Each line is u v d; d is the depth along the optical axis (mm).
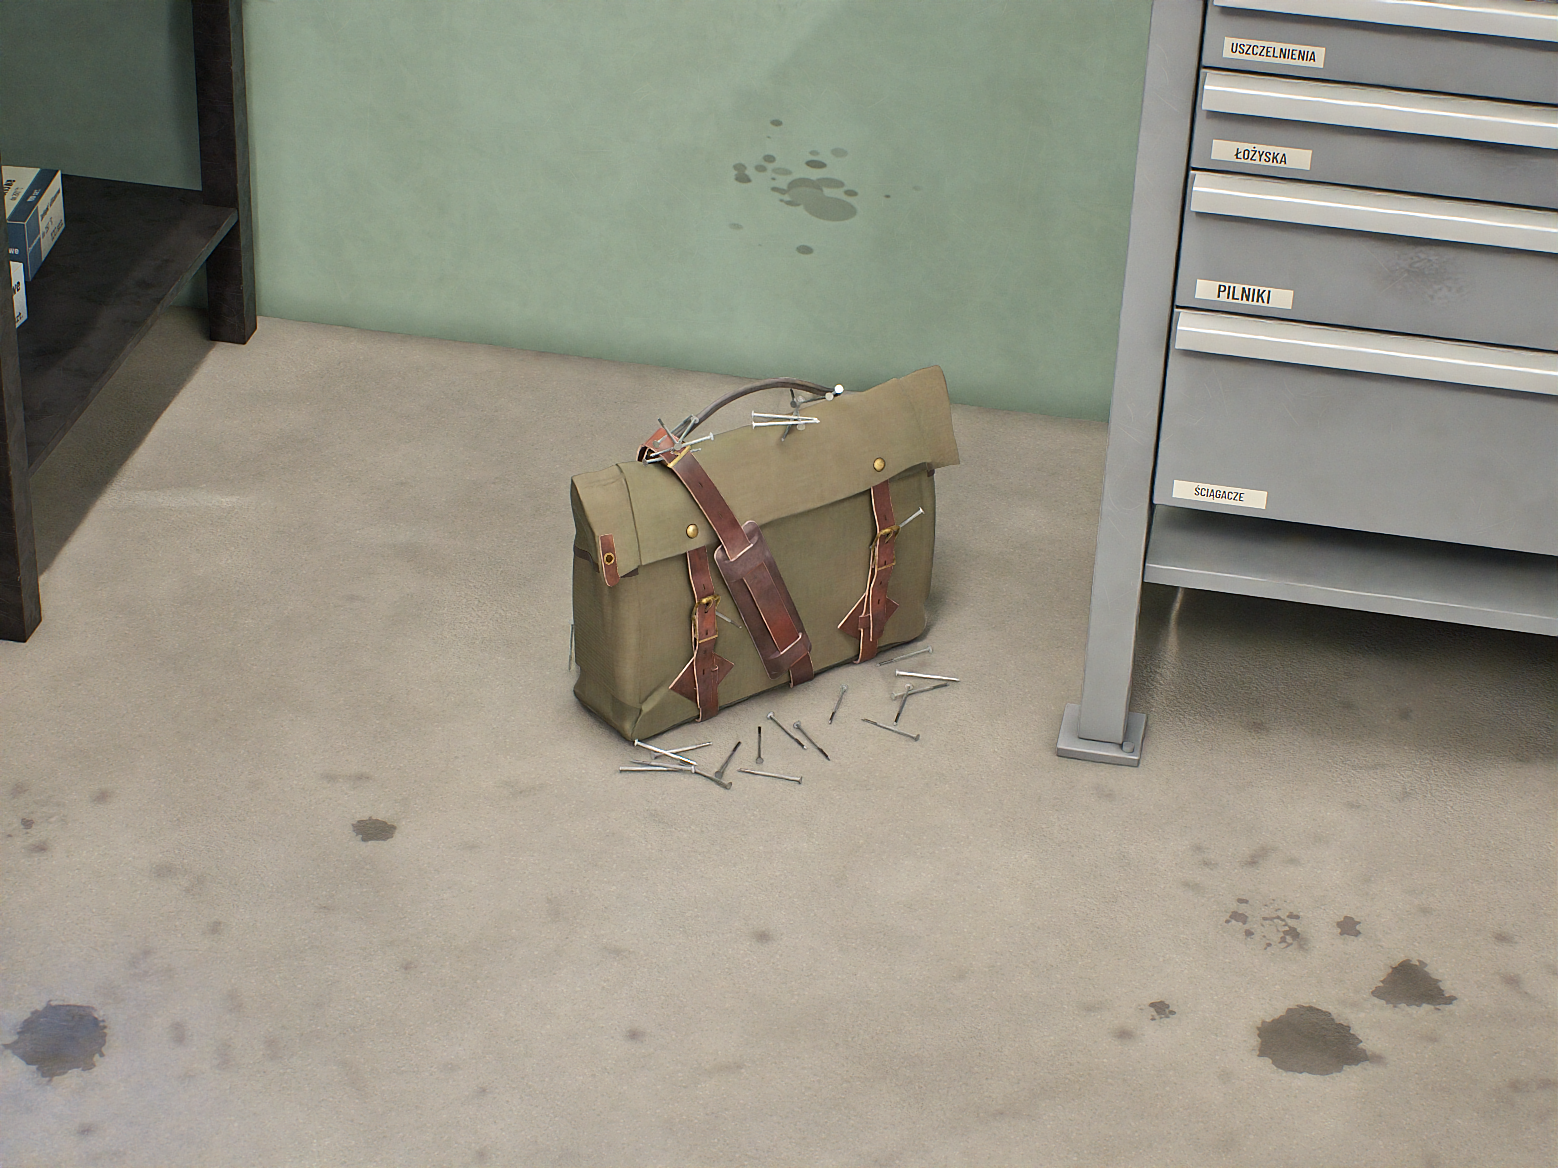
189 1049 2830
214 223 3797
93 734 3225
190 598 3442
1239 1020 2918
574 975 2936
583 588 3194
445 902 3019
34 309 3599
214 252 3868
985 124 3686
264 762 3196
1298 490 3070
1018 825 3155
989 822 3157
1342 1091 2841
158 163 3912
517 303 3913
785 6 3662
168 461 3683
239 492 3631
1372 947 3014
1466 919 3056
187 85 3853
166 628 3392
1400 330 2971
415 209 3876
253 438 3734
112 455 3689
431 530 3578
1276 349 2970
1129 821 3168
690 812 3153
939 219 3754
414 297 3935
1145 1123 2796
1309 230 2940
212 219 3806
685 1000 2912
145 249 3734
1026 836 3140
